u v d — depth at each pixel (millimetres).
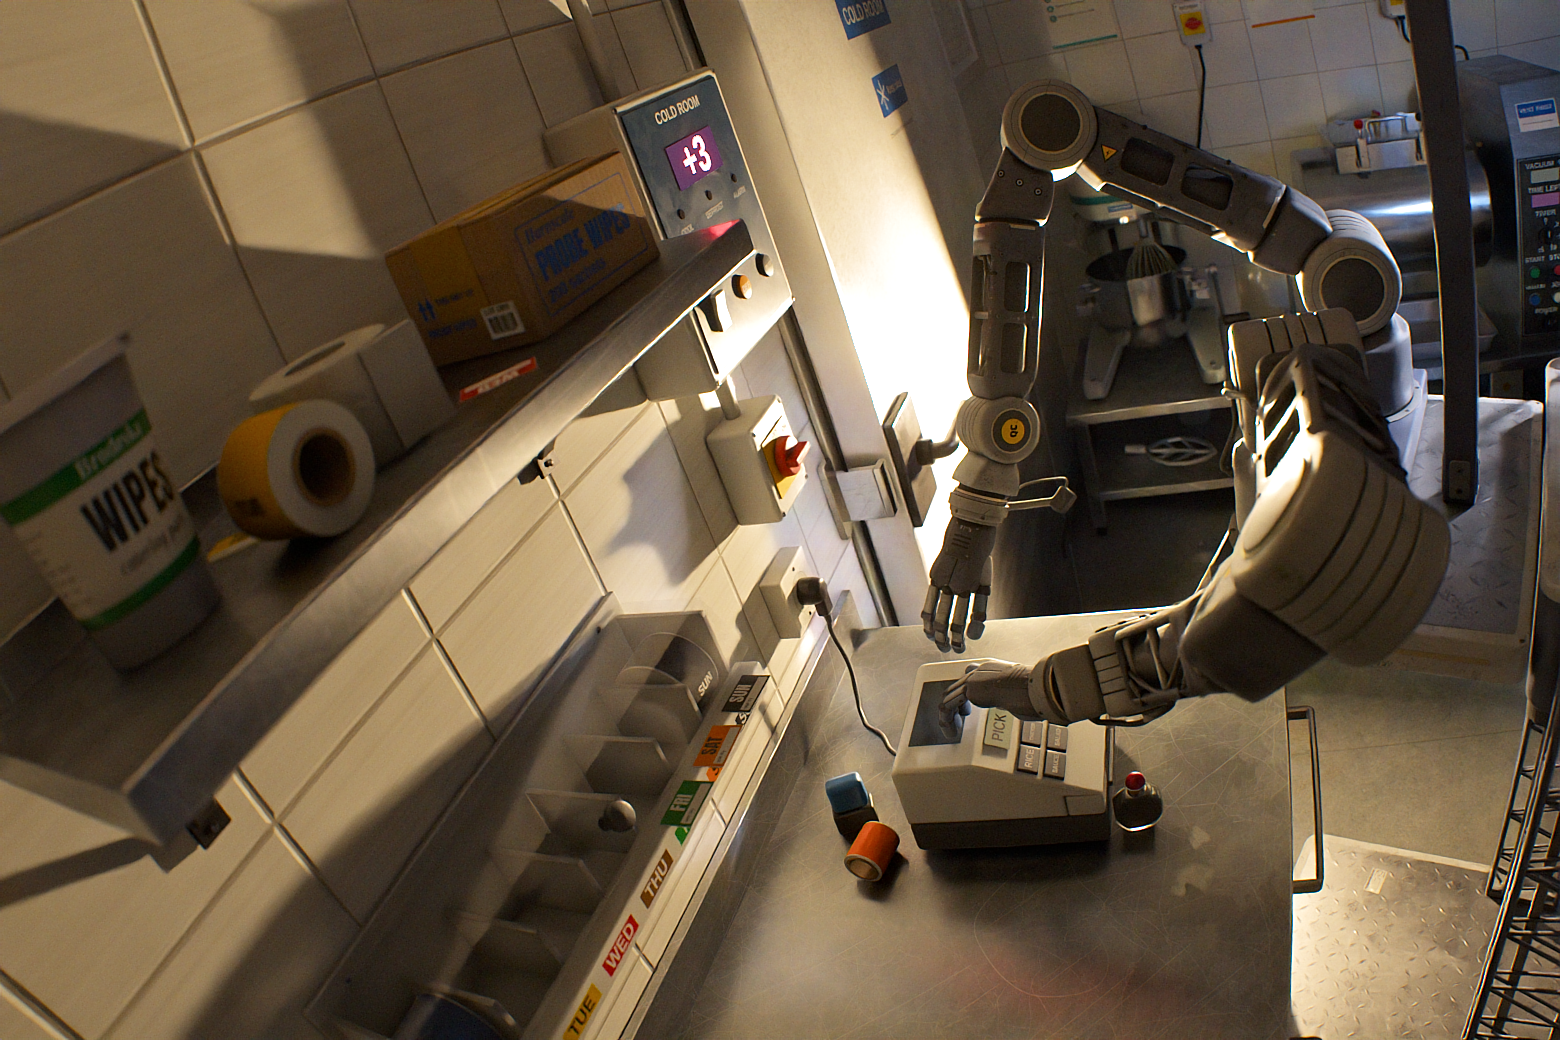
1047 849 962
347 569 393
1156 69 2716
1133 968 797
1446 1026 1147
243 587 413
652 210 895
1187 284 2641
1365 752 1883
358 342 485
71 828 425
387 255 627
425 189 745
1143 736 1050
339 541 419
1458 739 1784
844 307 1278
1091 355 2951
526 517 827
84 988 409
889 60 1620
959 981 857
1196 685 575
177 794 301
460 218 623
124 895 446
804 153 1221
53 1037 389
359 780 630
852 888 1007
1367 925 1362
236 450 407
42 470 322
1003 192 958
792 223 1233
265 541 462
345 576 391
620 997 849
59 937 403
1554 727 596
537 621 825
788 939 972
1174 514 2944
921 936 921
